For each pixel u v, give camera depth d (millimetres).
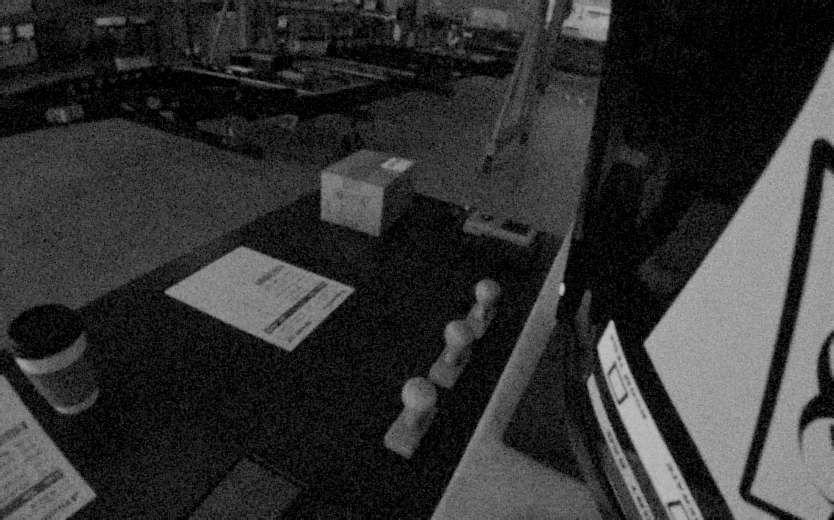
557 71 12299
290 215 787
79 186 2733
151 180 2921
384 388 467
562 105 7283
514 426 332
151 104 4643
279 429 408
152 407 407
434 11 14119
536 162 4232
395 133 4551
